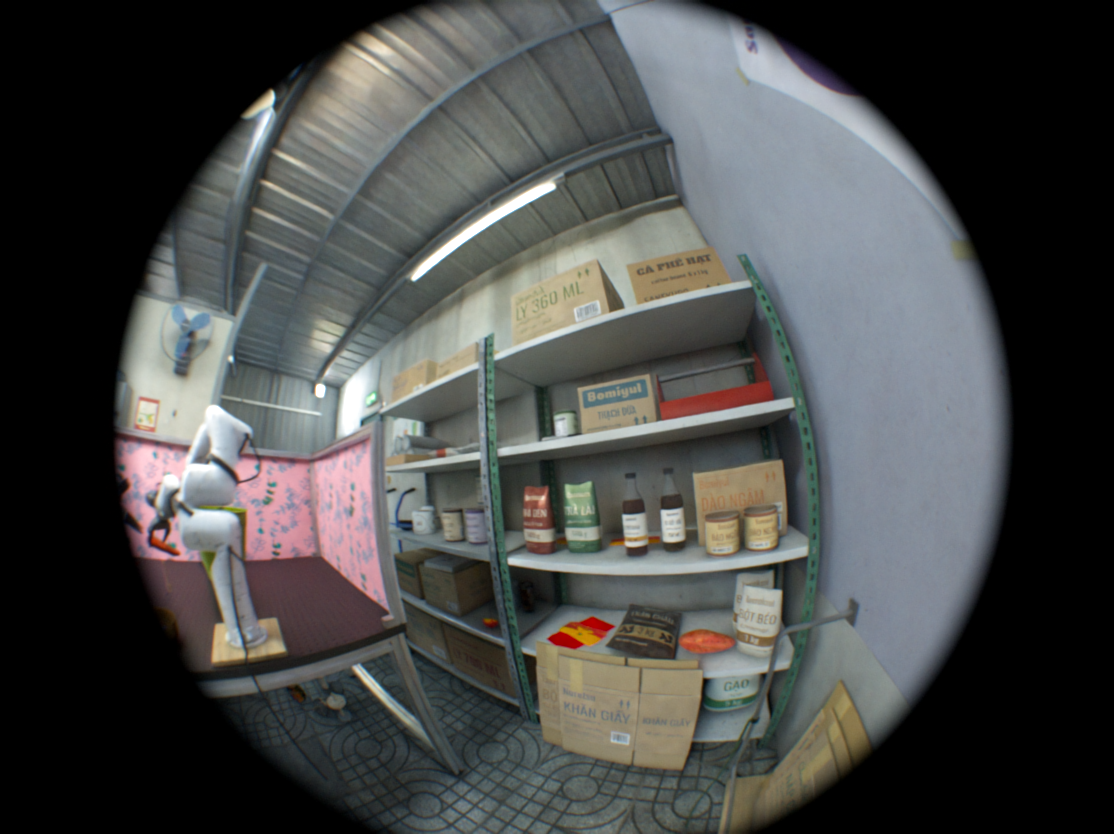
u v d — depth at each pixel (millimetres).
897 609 115
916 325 112
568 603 1174
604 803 229
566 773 391
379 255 1363
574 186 1143
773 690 496
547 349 951
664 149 839
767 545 509
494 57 298
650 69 305
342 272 1372
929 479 114
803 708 244
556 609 1138
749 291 602
